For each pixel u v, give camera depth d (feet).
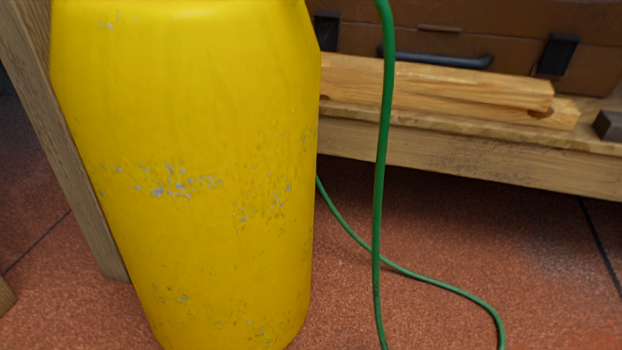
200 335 1.397
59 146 1.449
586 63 1.768
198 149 0.908
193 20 0.798
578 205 2.491
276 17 0.897
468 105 1.652
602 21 1.659
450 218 2.370
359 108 1.735
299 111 1.023
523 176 1.741
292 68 0.951
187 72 0.823
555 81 1.847
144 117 0.847
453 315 1.857
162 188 0.971
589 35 1.700
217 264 1.165
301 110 1.031
